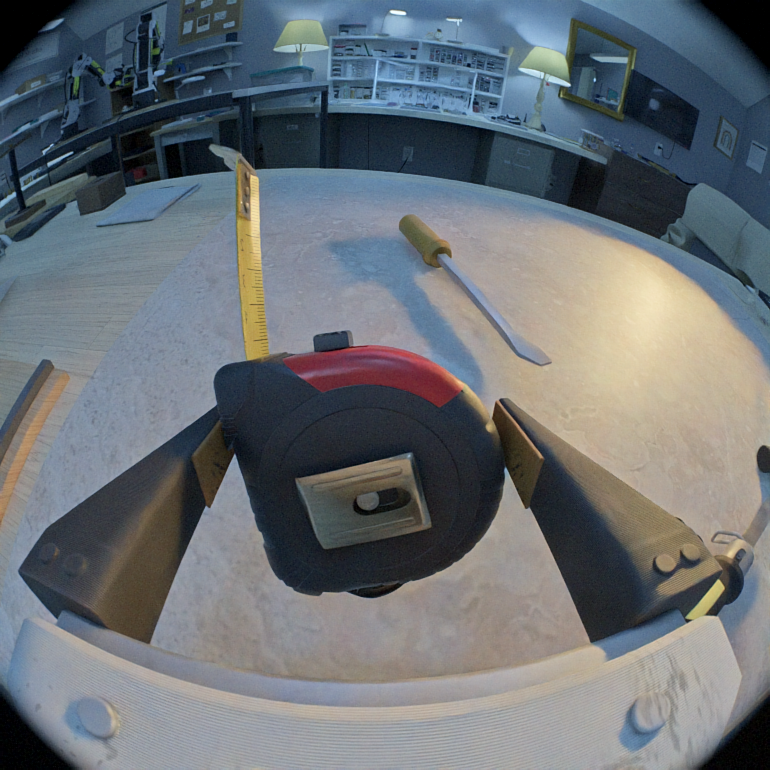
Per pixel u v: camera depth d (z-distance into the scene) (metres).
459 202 0.423
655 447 0.187
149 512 0.051
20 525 0.112
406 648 0.115
